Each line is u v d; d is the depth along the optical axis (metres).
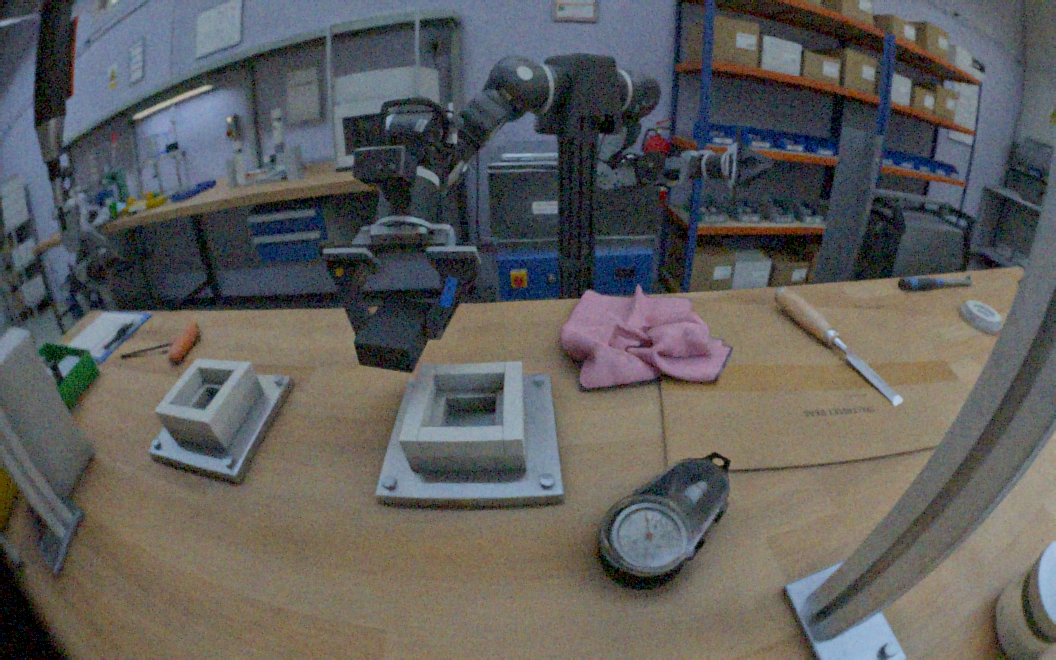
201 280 2.071
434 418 0.314
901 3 2.016
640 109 0.838
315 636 0.143
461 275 0.329
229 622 0.120
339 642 0.145
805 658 0.150
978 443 0.105
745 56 1.740
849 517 0.248
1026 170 2.489
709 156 0.817
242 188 1.442
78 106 1.078
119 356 0.319
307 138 1.898
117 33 1.036
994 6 2.016
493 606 0.196
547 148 1.744
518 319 0.524
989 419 0.095
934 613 0.147
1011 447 0.082
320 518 0.230
